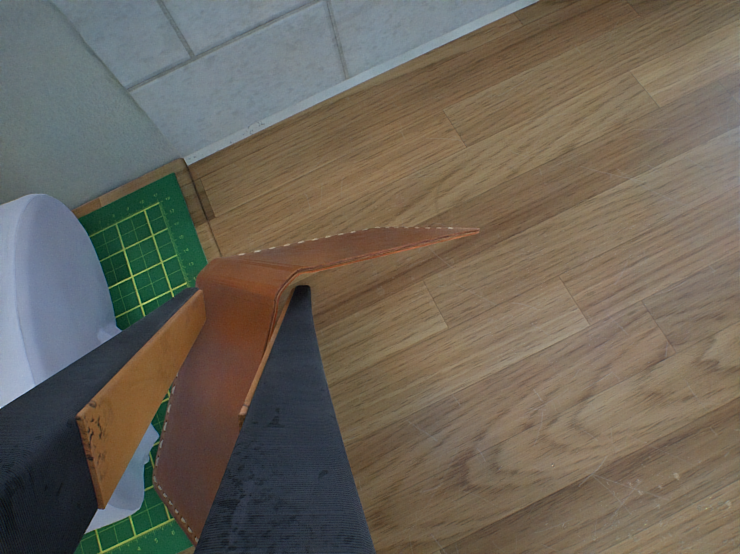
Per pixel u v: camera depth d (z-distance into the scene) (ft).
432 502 1.100
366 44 1.376
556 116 1.350
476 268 1.250
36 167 1.297
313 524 0.190
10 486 0.220
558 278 1.215
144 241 1.387
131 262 1.372
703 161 1.258
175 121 1.326
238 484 0.212
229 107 1.364
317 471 0.220
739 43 1.348
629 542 1.026
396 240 0.519
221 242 1.364
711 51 1.352
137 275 1.357
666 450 1.070
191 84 1.248
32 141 1.226
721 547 1.001
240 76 1.291
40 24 1.003
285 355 0.334
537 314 1.196
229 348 0.455
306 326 0.382
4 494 0.215
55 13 0.997
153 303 1.325
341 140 1.413
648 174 1.267
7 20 0.969
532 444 1.109
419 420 1.156
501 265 1.244
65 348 0.880
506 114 1.372
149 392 0.358
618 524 1.039
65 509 0.259
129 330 0.381
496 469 1.103
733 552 0.995
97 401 0.288
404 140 1.387
